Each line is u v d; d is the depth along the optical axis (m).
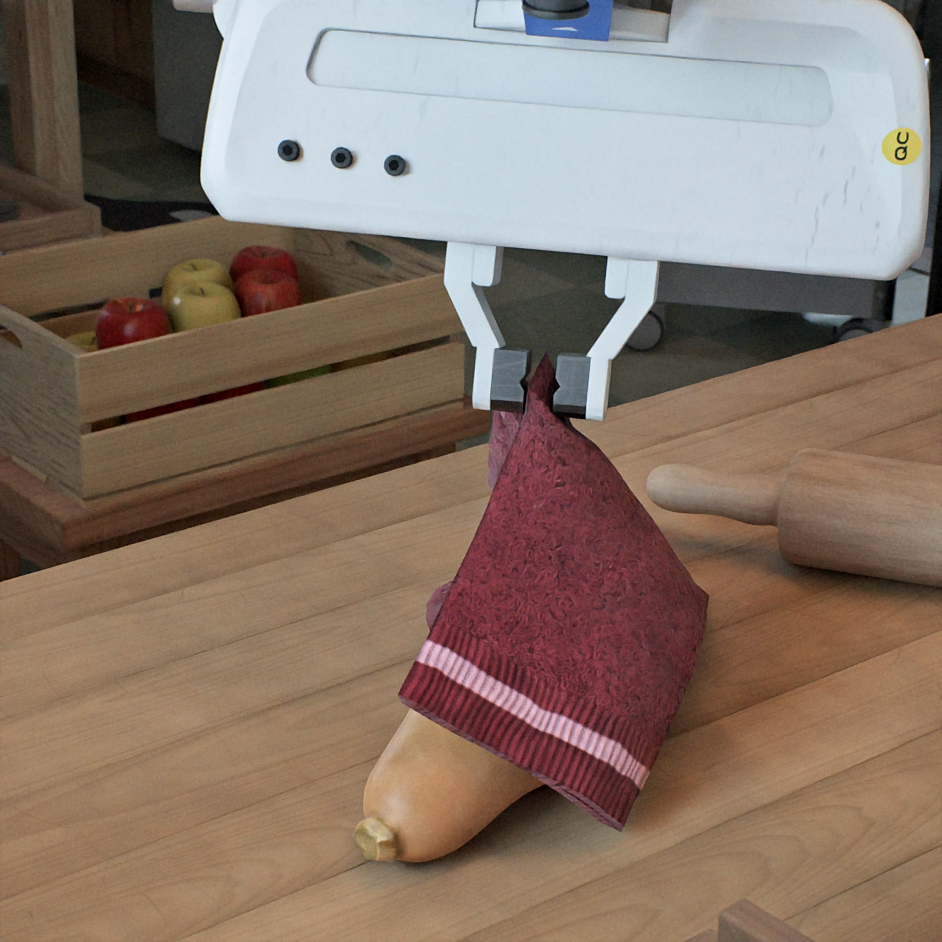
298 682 0.710
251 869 0.613
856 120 0.600
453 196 0.616
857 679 0.719
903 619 0.758
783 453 0.890
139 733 0.679
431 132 0.615
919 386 0.960
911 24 3.331
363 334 2.190
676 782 0.658
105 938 0.583
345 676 0.714
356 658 0.725
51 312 2.733
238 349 2.101
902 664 0.729
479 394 0.630
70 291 2.312
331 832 0.630
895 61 0.592
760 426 0.916
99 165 4.573
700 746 0.678
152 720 0.686
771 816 0.642
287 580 0.777
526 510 0.619
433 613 0.744
